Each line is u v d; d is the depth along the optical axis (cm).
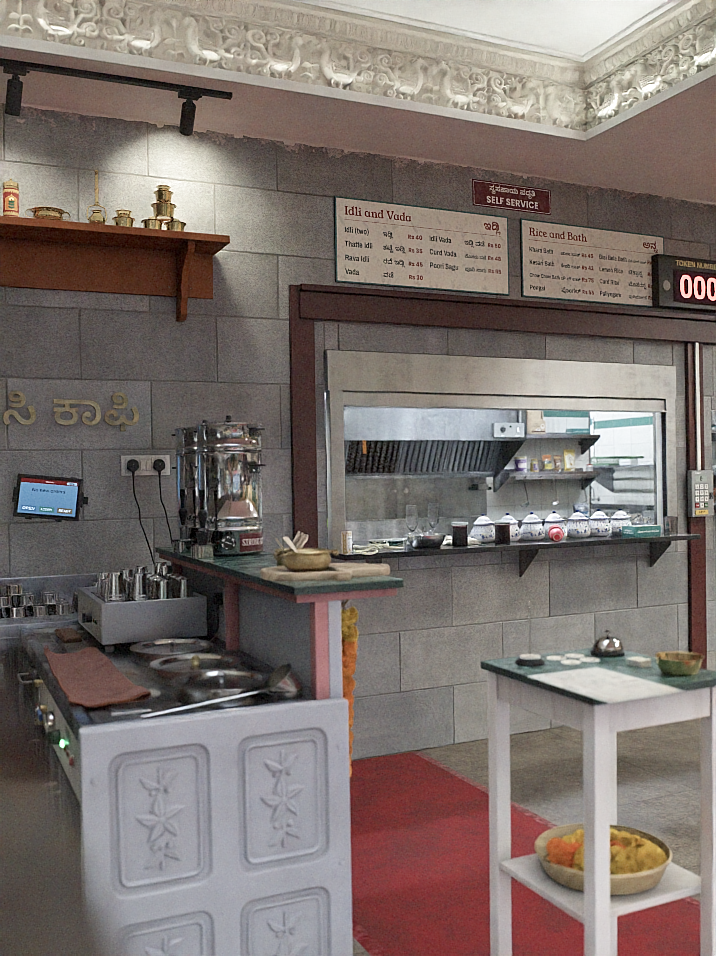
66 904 22.6
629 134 440.1
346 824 229.6
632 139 446.9
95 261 401.4
